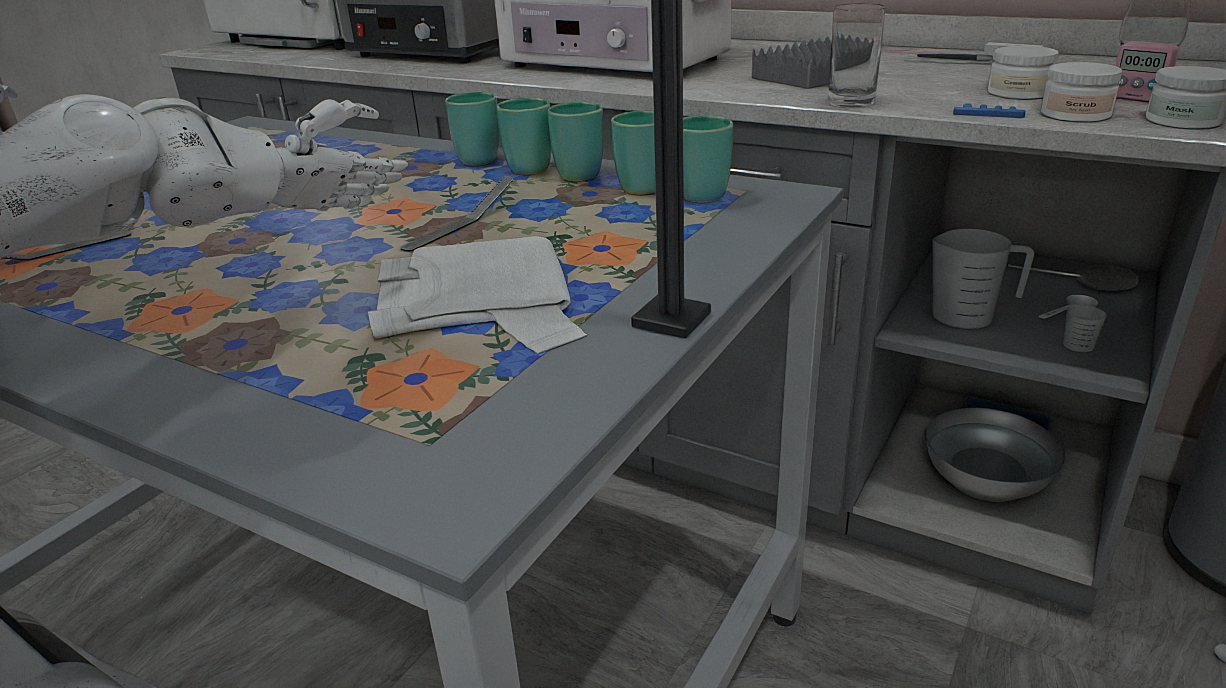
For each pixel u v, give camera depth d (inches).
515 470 25.05
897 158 51.94
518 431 26.83
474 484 24.56
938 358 55.88
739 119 53.43
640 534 69.37
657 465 75.59
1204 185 48.31
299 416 28.20
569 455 25.58
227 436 27.35
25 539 72.40
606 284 36.19
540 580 65.32
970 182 68.60
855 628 59.77
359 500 24.16
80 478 79.77
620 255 38.91
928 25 65.00
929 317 59.78
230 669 59.15
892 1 66.82
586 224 42.62
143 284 38.52
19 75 128.43
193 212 29.74
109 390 30.30
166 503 75.84
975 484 61.60
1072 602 60.27
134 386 30.47
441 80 64.43
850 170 52.35
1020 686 54.96
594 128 47.25
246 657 60.02
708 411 66.82
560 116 46.67
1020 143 45.74
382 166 36.78
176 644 61.38
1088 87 44.66
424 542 22.48
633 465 77.17
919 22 65.23
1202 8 57.18
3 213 24.42
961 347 55.89
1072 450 68.98
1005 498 61.80
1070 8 61.01
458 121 50.75
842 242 54.38
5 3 124.88
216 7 82.17
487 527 22.88
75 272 40.17
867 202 52.37
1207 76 42.78
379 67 69.29
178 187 28.38
